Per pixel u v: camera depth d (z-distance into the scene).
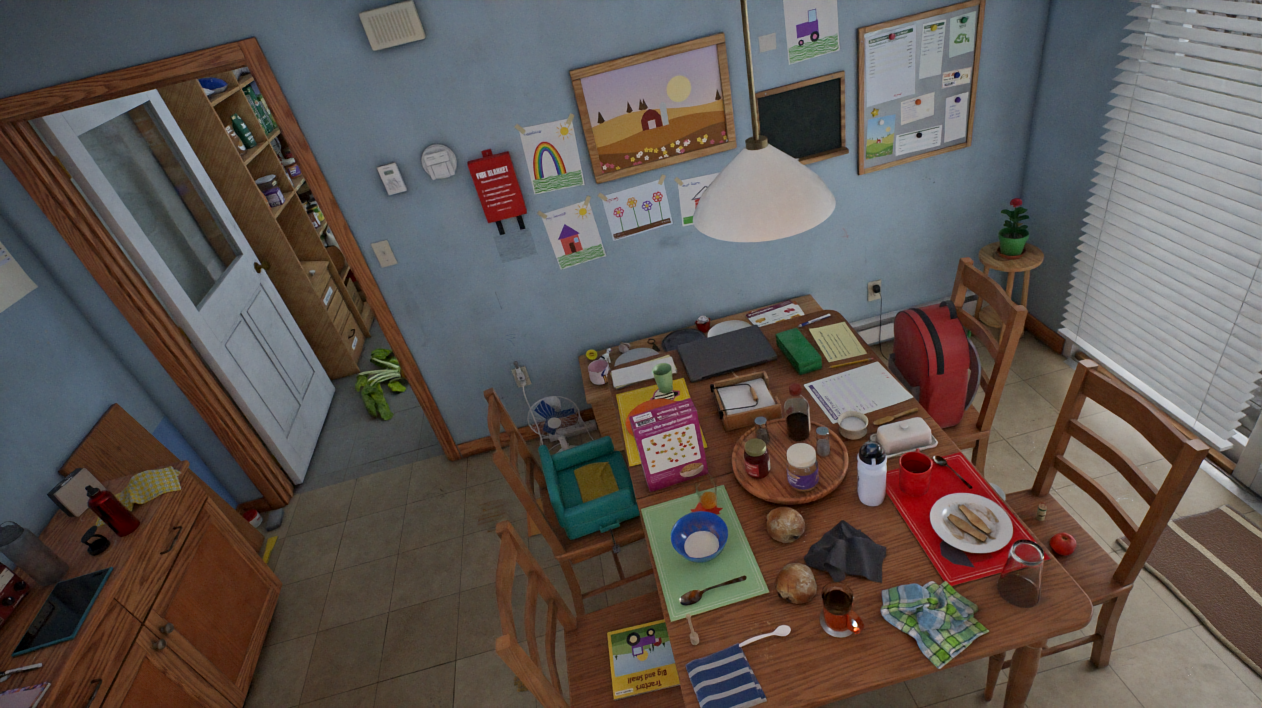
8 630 1.878
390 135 2.505
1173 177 2.254
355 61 2.348
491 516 3.040
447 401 3.219
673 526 1.764
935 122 2.869
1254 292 2.085
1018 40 2.745
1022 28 2.720
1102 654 1.971
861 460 1.701
